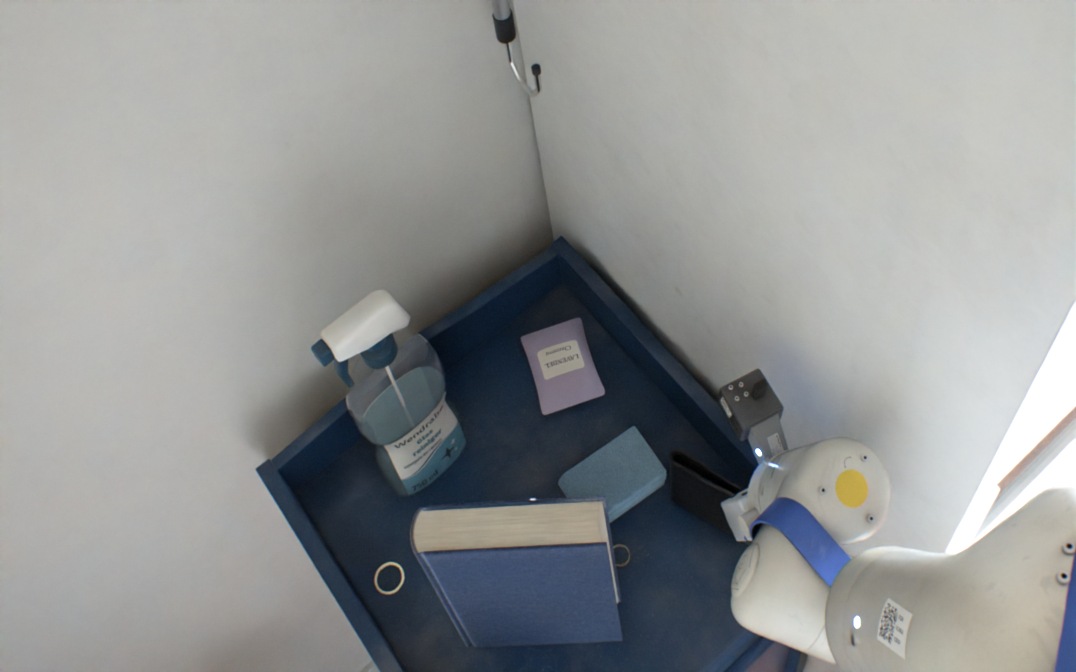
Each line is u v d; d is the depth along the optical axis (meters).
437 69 1.007
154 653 1.294
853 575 0.623
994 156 0.567
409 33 0.956
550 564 0.860
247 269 1.002
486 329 1.198
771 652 1.216
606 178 1.042
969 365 0.694
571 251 1.199
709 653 1.012
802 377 0.916
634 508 1.094
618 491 1.073
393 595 1.072
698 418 1.106
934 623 0.512
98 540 1.098
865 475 0.775
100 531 1.092
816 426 0.947
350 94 0.954
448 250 1.191
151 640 1.273
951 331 0.690
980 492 0.792
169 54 0.809
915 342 0.734
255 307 1.041
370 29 0.923
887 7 0.574
